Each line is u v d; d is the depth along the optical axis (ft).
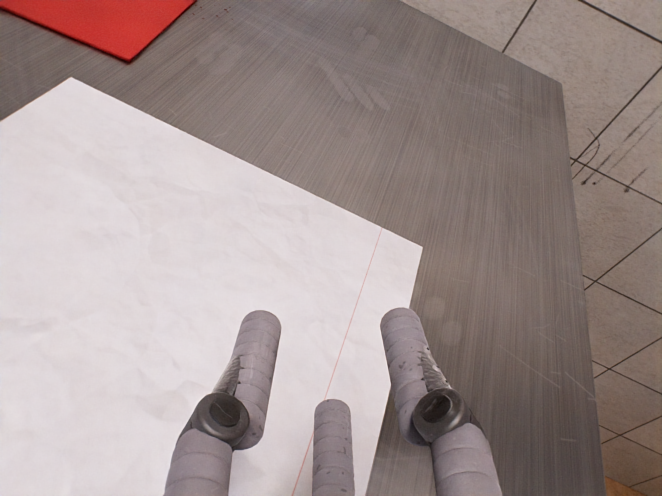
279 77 1.539
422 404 0.405
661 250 2.853
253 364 0.459
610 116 2.431
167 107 1.268
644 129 2.428
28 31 1.268
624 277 3.053
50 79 1.186
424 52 2.036
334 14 1.968
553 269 1.398
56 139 1.072
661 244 2.827
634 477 4.505
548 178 1.723
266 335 0.503
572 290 1.367
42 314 0.825
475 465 0.346
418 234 1.292
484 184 1.556
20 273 0.856
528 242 1.439
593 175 2.662
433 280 1.202
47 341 0.800
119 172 1.074
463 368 1.063
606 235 2.889
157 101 1.269
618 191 2.684
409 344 0.482
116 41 1.352
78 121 1.127
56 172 1.017
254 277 1.021
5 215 0.916
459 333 1.122
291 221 1.160
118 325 0.858
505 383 1.076
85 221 0.967
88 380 0.784
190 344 0.881
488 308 1.207
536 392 1.091
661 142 2.446
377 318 1.065
